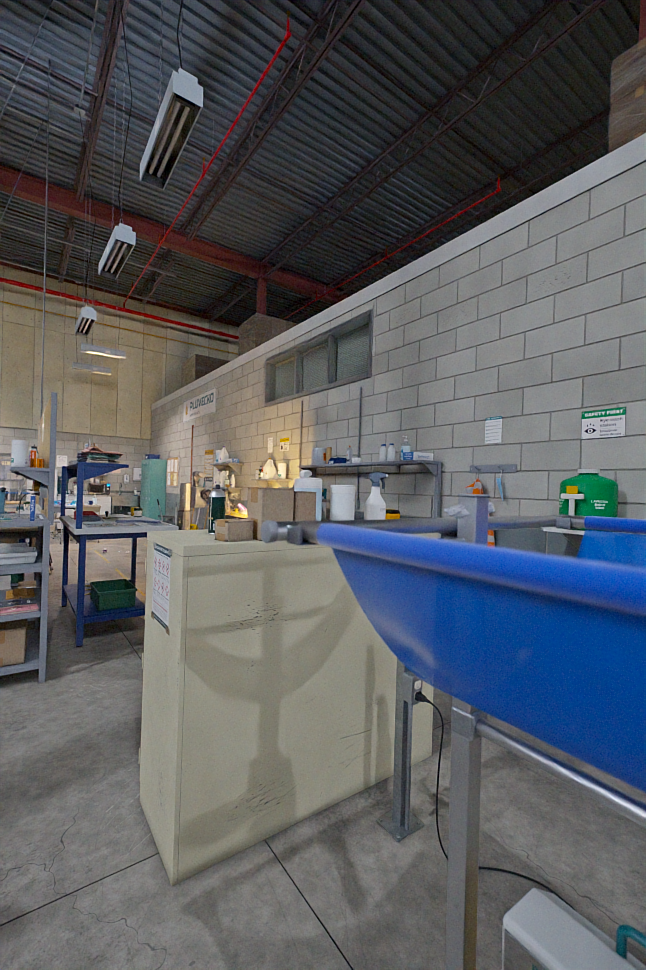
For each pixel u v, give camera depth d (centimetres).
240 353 863.2
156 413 1151.1
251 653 150.8
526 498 311.7
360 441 463.7
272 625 155.4
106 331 1123.6
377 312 446.7
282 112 540.7
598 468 273.7
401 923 127.1
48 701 246.9
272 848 151.5
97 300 1110.7
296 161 674.8
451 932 80.3
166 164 284.1
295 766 162.2
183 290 1117.6
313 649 166.0
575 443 285.4
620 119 316.3
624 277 265.0
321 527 55.2
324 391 520.6
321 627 168.0
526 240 316.8
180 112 246.8
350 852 150.9
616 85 319.2
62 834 155.2
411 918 128.7
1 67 543.7
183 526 545.7
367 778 183.2
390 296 431.6
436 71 529.2
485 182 713.6
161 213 820.4
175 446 1006.0
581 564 30.2
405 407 411.0
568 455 288.8
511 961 66.4
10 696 251.5
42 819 161.7
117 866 142.9
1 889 134.3
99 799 172.4
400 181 716.2
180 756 137.1
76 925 124.0
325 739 170.1
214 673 143.1
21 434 1026.8
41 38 506.4
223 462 717.6
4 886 135.2
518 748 71.3
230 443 747.5
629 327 262.0
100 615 339.5
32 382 1034.3
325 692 169.6
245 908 130.1
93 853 147.7
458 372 362.5
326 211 798.5
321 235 868.8
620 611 29.6
